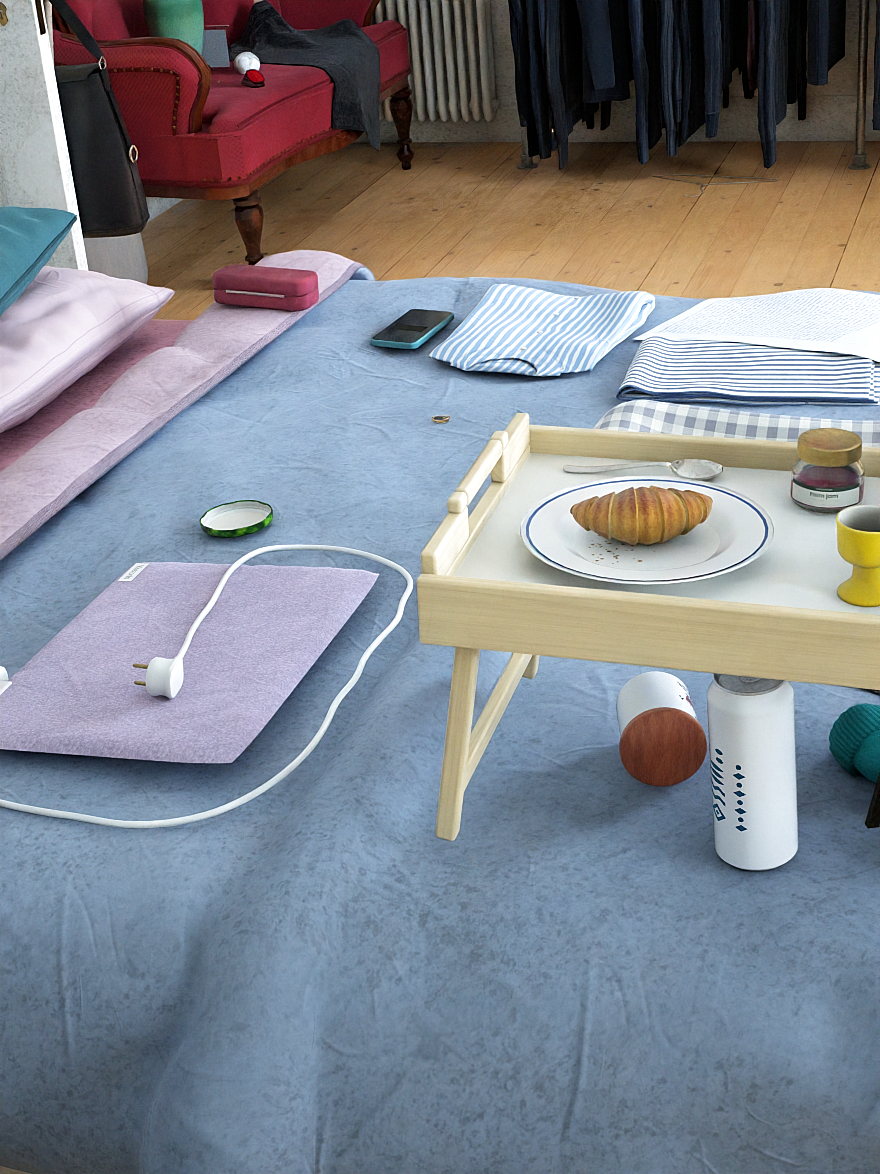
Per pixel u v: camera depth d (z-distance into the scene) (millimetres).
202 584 1914
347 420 2371
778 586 1365
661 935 1387
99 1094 1469
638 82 5268
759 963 1350
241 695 1676
